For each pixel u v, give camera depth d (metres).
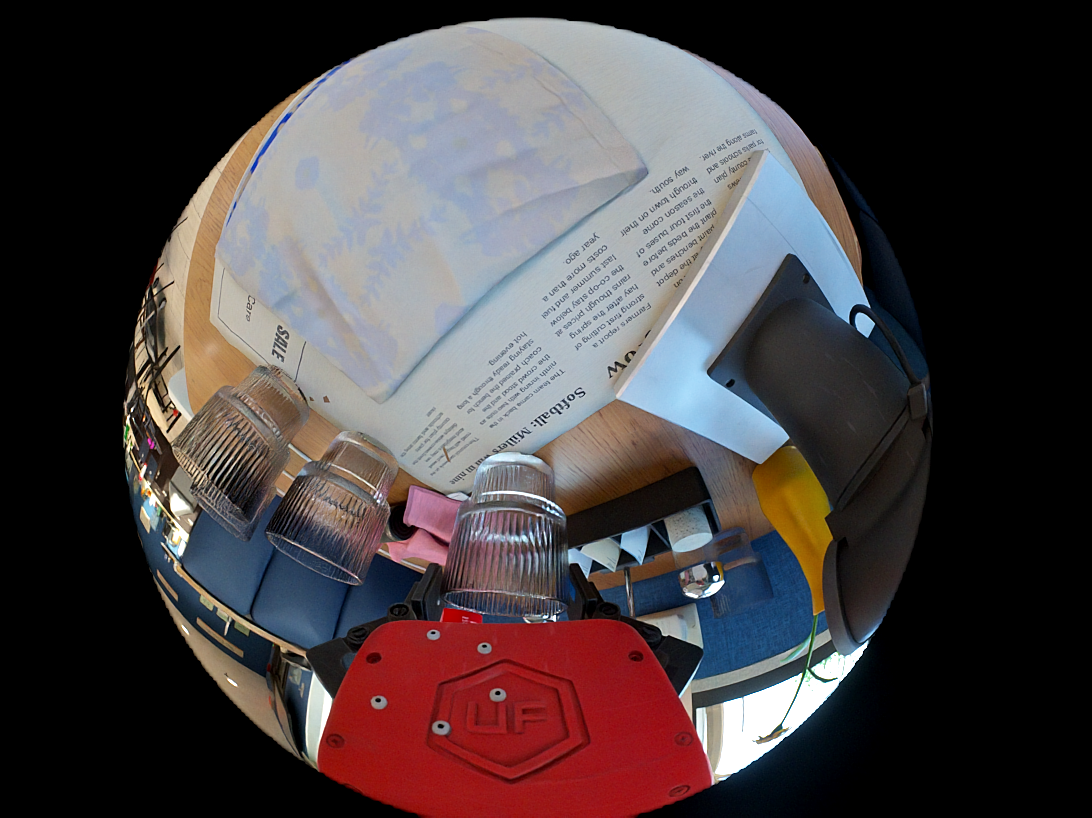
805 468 0.144
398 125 0.062
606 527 0.207
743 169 0.065
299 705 0.747
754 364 0.106
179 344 0.852
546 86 0.054
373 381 0.146
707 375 0.125
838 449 0.057
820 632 0.143
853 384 0.051
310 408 0.173
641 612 0.348
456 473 0.209
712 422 0.145
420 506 0.233
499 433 0.176
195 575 0.248
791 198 0.058
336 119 0.052
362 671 0.051
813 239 0.067
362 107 0.051
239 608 0.315
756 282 0.090
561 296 0.117
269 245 0.089
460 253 0.102
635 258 0.103
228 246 0.079
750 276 0.089
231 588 0.320
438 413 0.169
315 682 0.855
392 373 0.140
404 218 0.091
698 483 0.176
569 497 0.223
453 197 0.086
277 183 0.067
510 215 0.091
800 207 0.059
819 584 0.099
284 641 0.369
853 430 0.050
